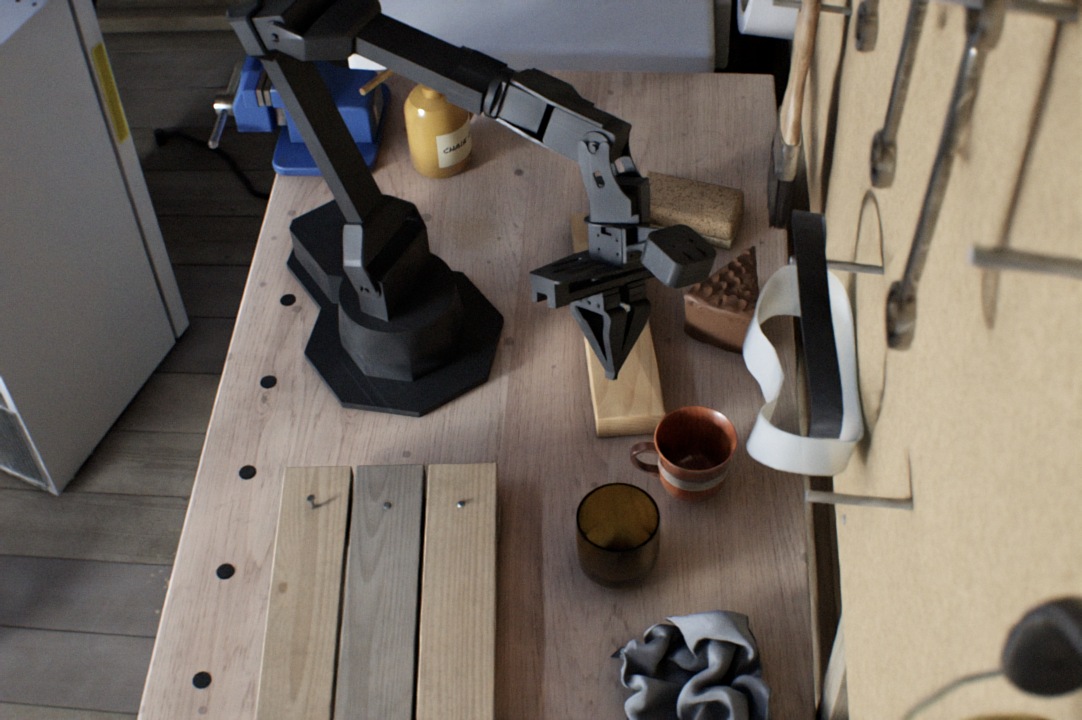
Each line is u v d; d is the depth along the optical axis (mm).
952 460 687
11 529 2506
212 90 3304
